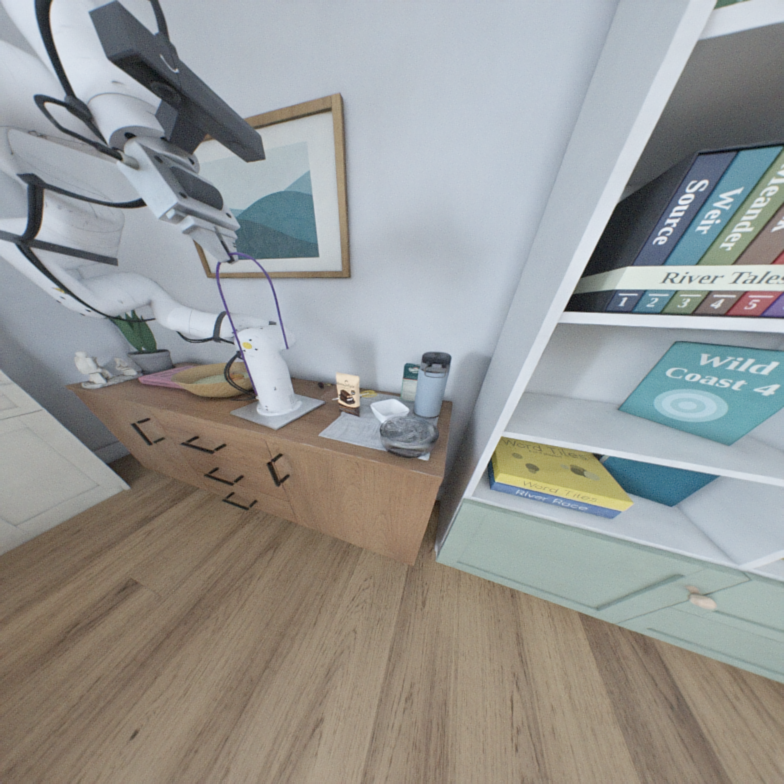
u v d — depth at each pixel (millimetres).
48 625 645
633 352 519
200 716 512
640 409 511
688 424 451
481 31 372
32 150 764
